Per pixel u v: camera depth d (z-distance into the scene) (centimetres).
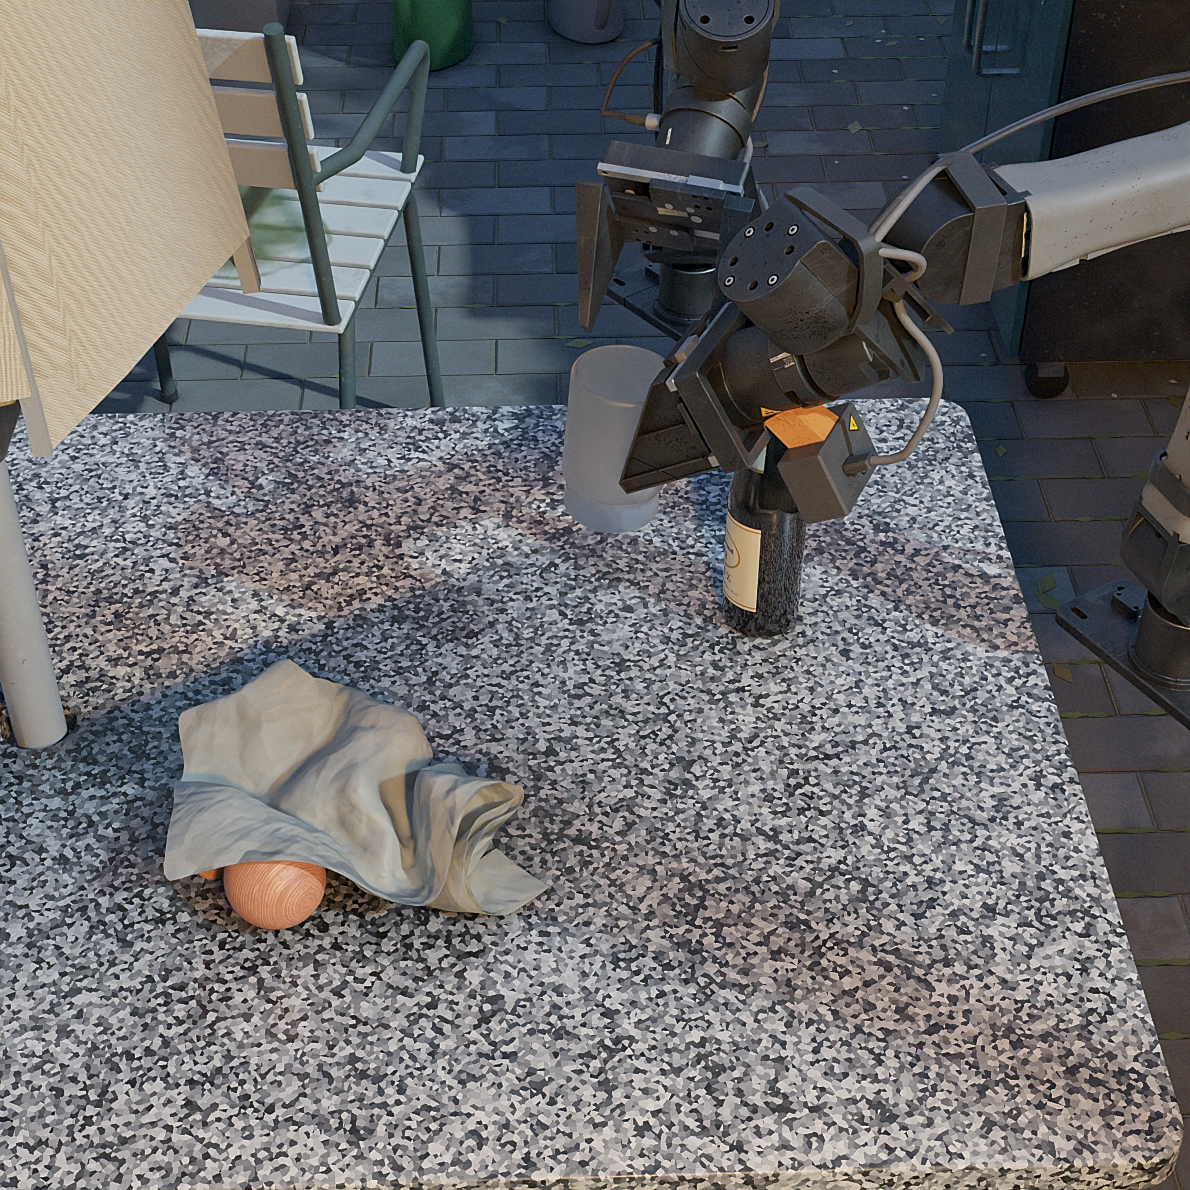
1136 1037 126.2
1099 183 118.7
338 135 379.9
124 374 115.4
